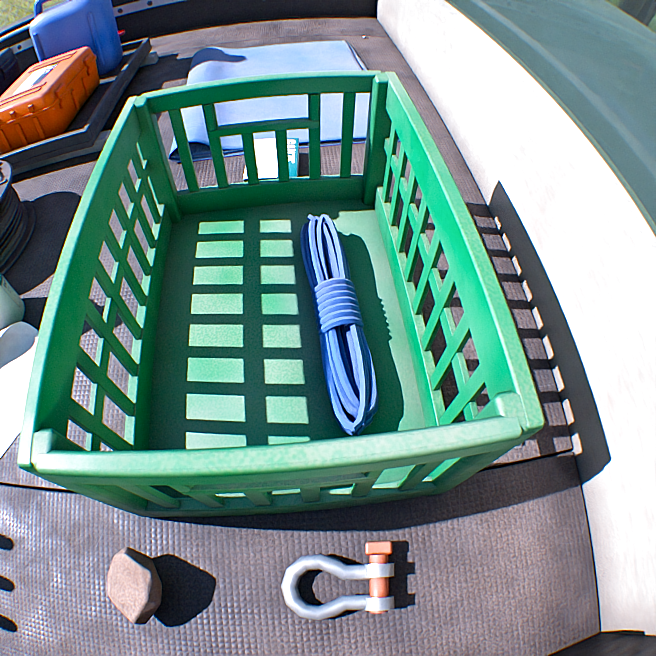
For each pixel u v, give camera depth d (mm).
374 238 526
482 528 359
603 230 328
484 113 534
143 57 815
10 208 504
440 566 342
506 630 303
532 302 486
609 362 338
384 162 494
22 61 929
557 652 283
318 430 403
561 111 388
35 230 558
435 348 457
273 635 309
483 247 268
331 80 401
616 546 302
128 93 779
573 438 401
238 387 424
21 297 491
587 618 298
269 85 399
